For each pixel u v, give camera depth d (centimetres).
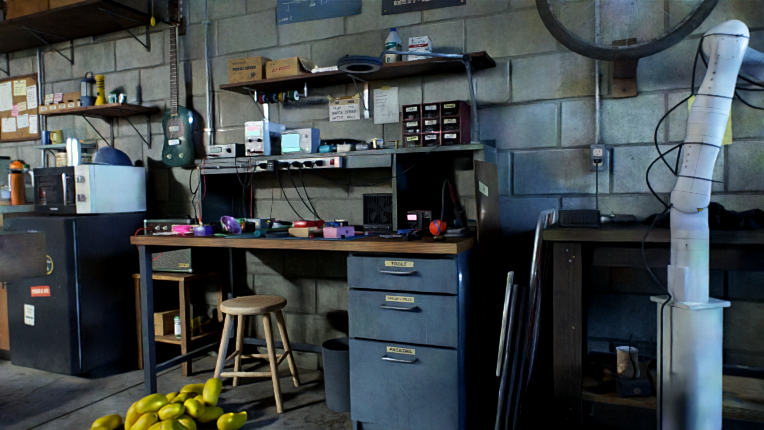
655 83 204.2
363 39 253.4
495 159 227.0
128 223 288.3
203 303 301.7
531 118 223.6
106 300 275.6
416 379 181.3
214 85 291.0
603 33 210.8
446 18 236.5
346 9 255.8
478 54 209.8
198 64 294.9
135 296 277.8
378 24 249.9
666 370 141.8
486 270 199.5
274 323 282.2
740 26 130.9
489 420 192.7
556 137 220.0
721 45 132.1
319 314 271.2
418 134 224.3
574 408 172.0
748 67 137.7
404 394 183.4
